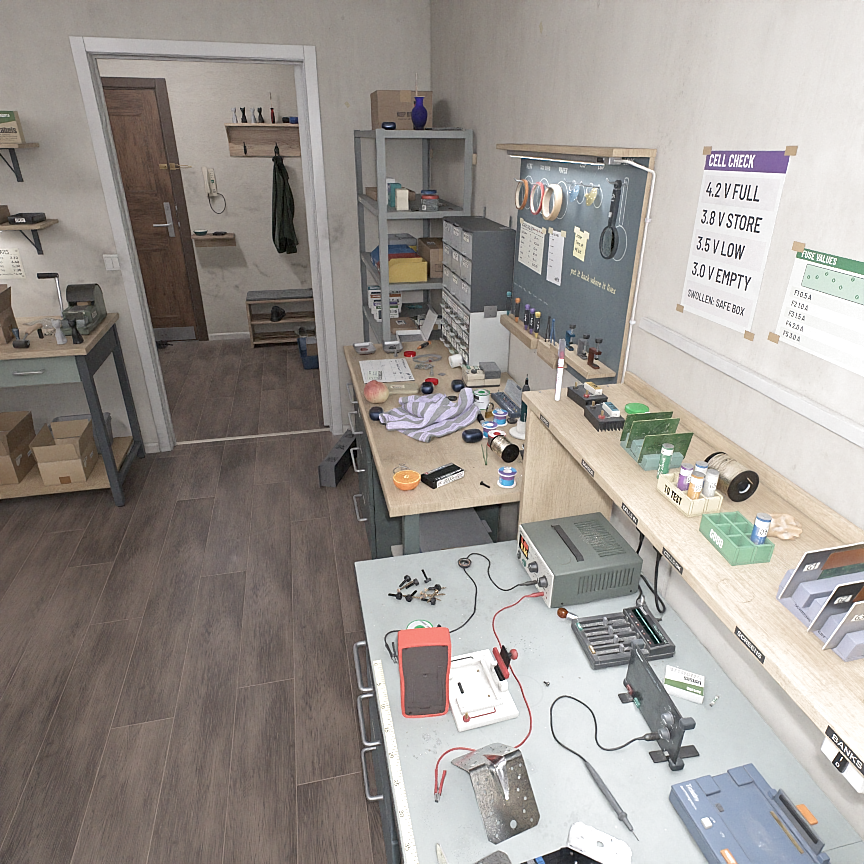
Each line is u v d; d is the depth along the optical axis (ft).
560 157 5.040
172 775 5.931
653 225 4.330
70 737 6.299
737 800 3.056
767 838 2.893
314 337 17.238
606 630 4.152
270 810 5.630
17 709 6.601
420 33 9.916
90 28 8.950
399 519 8.148
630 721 3.573
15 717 6.511
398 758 3.351
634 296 4.659
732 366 3.591
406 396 6.974
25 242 9.926
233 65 15.563
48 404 11.103
